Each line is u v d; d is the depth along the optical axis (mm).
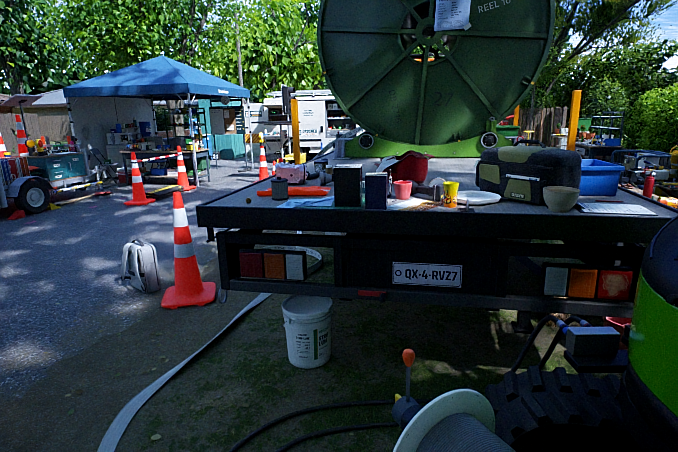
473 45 4217
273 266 2372
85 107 9703
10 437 1994
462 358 2548
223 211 2271
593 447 1536
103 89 8899
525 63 4160
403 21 4303
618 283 2007
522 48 4134
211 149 14363
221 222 2290
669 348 1082
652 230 1854
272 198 2468
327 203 2321
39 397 2277
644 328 1196
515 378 1664
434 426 893
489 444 833
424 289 2240
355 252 2269
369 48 4428
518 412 1518
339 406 2141
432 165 3888
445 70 4328
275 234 2341
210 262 4323
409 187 2370
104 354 2679
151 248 3554
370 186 2142
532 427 1427
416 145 4508
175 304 3287
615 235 1891
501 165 2342
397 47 4369
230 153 14547
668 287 1091
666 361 1094
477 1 4114
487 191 2461
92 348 2751
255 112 13272
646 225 1854
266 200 2463
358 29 4354
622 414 1337
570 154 2150
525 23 4076
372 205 2164
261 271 2398
